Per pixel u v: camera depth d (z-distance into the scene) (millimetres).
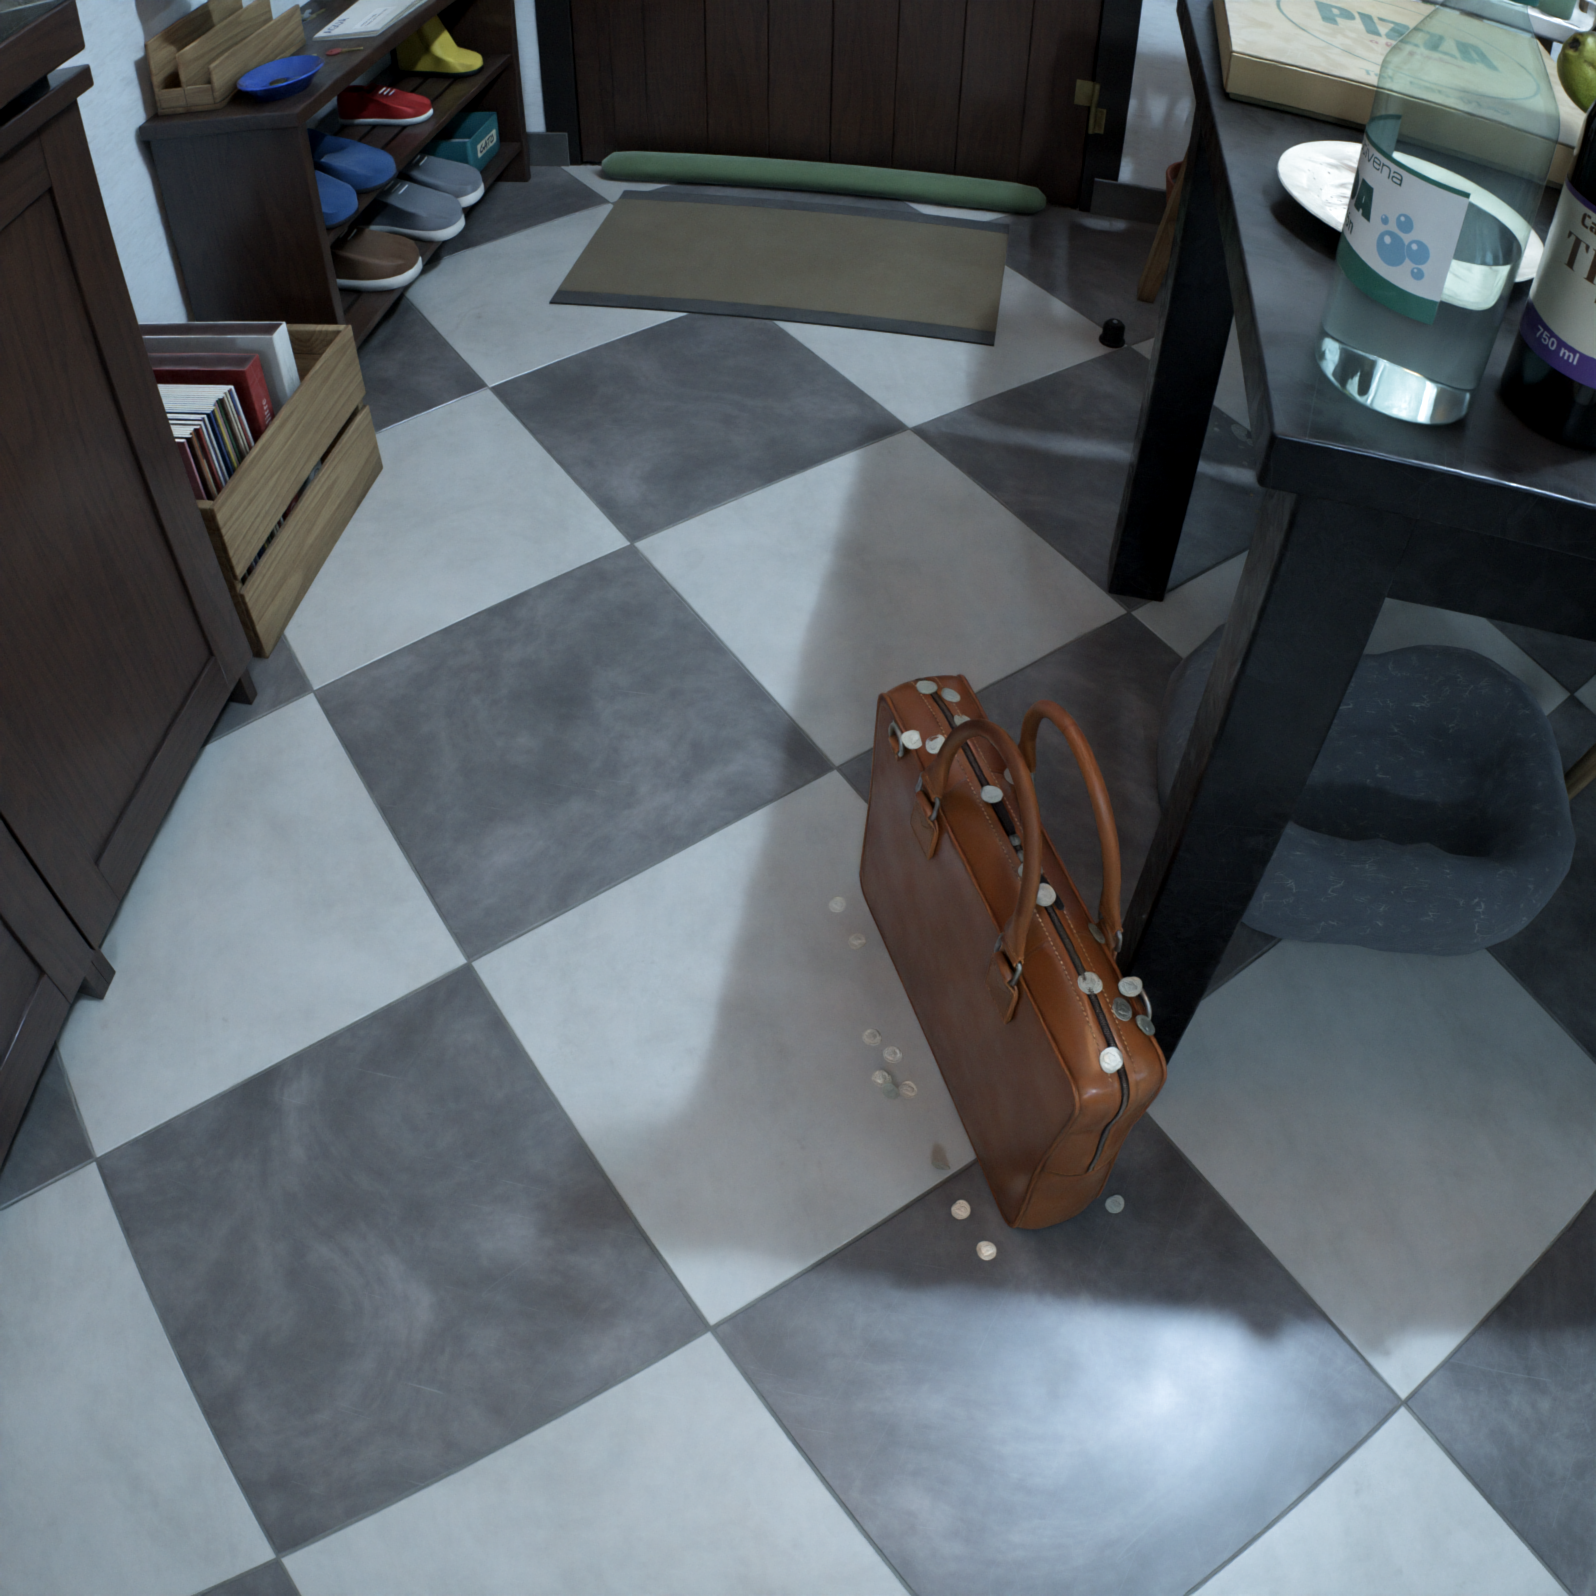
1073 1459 977
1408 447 591
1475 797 1361
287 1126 1156
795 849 1363
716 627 1560
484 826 1377
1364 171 537
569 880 1337
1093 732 1465
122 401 1086
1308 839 1228
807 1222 1116
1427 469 585
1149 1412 1000
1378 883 1196
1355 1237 1092
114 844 1200
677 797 1404
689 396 1851
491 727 1462
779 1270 1087
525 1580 906
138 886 1320
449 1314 1052
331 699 1488
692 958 1282
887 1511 952
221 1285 1052
